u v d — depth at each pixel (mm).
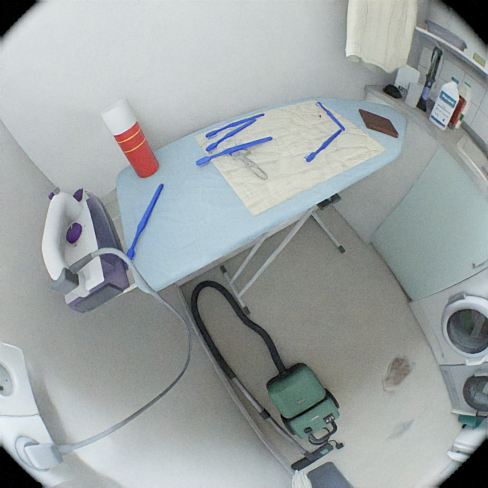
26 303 160
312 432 578
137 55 236
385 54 303
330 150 366
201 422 418
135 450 164
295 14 254
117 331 377
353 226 1221
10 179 173
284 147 377
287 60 388
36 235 235
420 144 504
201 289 1141
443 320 613
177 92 359
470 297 438
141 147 316
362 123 419
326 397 669
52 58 120
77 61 167
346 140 381
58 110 221
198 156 388
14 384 59
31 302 171
